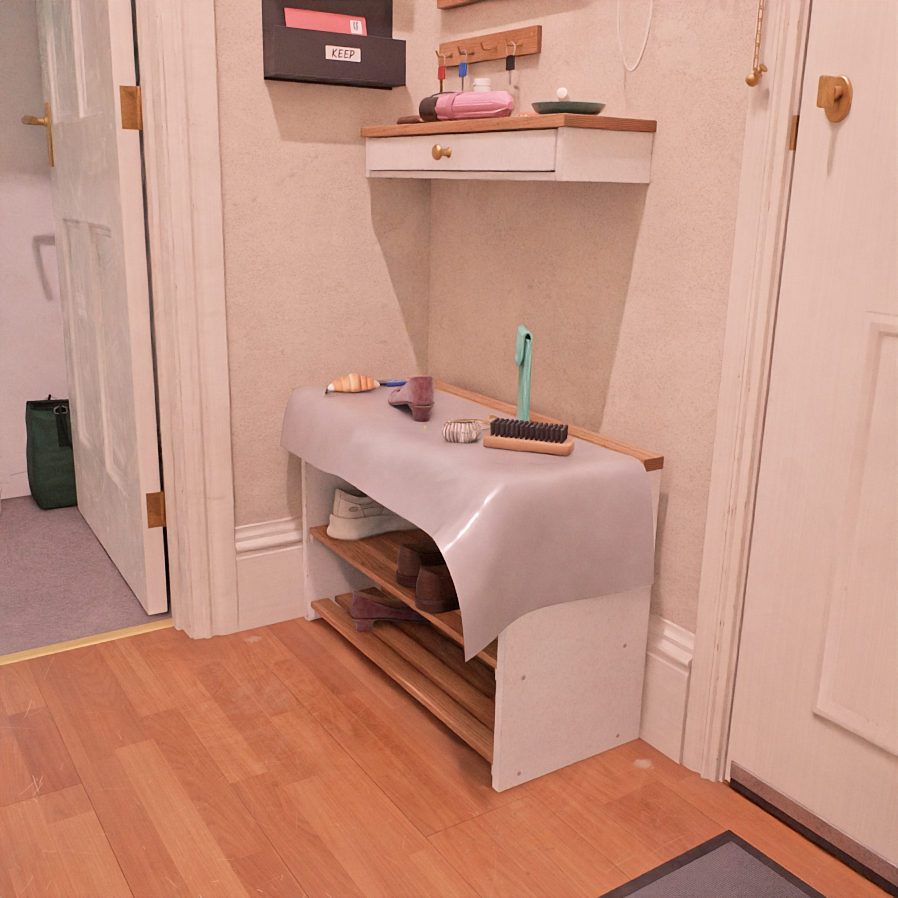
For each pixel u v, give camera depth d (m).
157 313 1.807
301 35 1.720
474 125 1.535
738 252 1.332
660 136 1.450
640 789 1.490
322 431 1.738
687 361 1.461
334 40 1.756
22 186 2.580
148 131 1.714
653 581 1.496
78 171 2.099
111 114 1.777
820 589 1.310
